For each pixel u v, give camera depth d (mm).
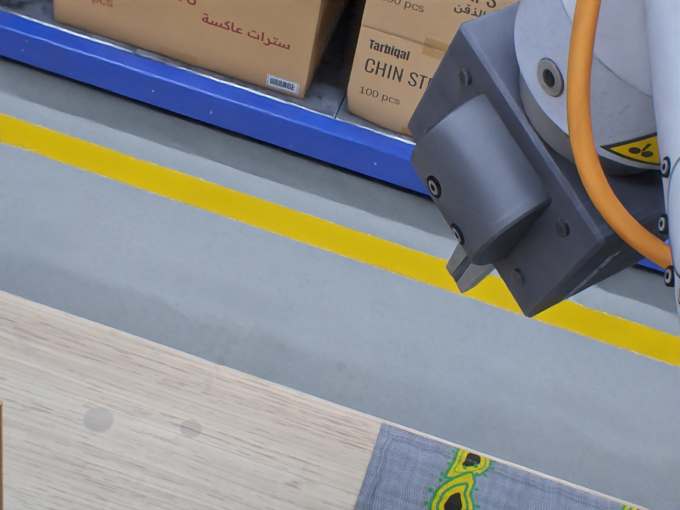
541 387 1742
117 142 1911
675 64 264
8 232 1757
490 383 1731
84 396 610
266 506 588
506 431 1682
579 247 392
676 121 260
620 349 1814
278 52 1772
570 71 310
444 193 411
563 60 346
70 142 1892
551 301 432
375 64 1736
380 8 1664
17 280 1704
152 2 1769
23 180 1826
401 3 1649
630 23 317
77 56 1818
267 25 1742
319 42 1802
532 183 396
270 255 1815
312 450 612
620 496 1645
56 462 583
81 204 1815
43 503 568
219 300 1743
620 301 1878
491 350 1770
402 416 1668
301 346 1715
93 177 1855
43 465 581
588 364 1785
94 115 1941
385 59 1725
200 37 1791
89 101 1960
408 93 1758
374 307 1785
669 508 1646
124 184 1856
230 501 586
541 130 388
